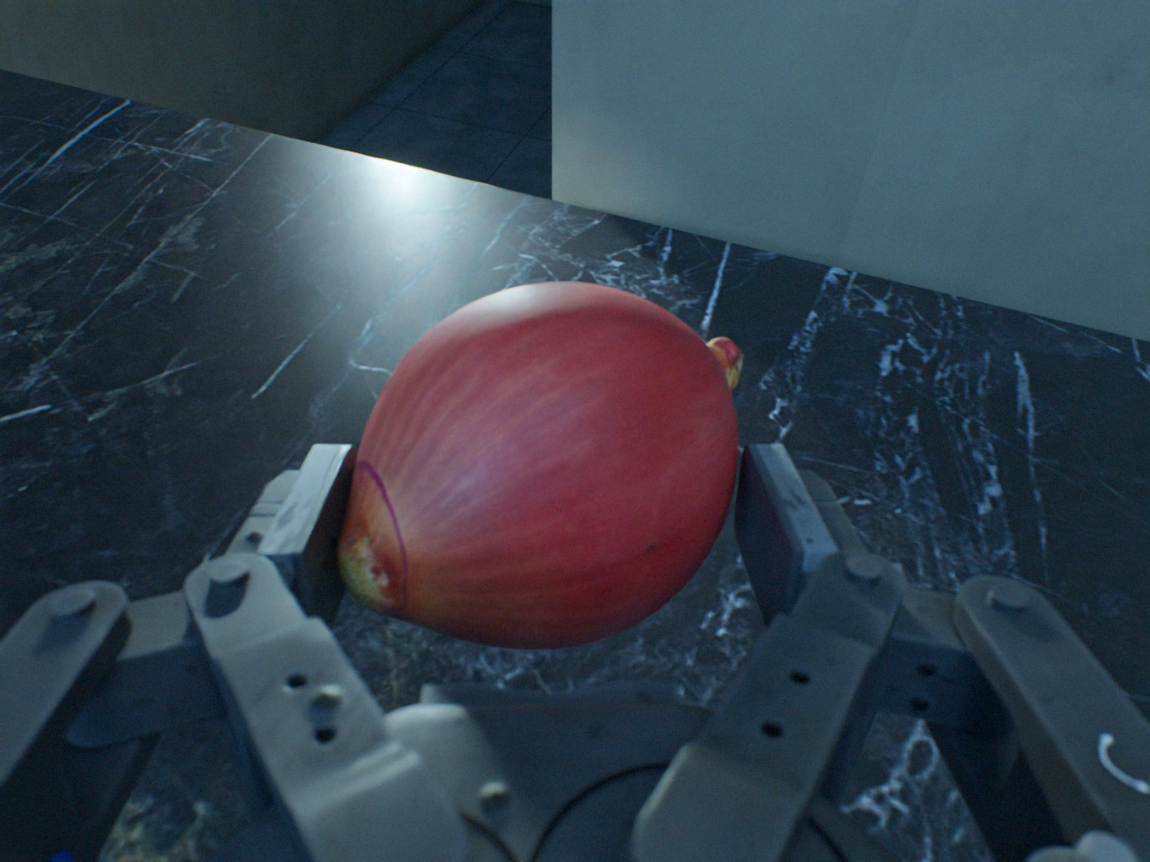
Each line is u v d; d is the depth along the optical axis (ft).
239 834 0.273
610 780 0.288
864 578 0.382
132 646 0.363
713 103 2.025
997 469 1.582
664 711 0.318
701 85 2.004
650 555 0.453
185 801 1.139
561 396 0.430
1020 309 2.117
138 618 0.379
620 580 0.451
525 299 0.482
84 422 1.599
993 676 0.348
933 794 1.173
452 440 0.434
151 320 1.802
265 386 1.677
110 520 1.448
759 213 2.189
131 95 5.335
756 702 0.296
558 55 2.080
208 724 1.212
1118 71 1.680
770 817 0.245
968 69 1.775
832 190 2.073
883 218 2.076
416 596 0.448
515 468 0.424
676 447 0.452
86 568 1.382
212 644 0.341
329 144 7.280
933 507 1.516
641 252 2.017
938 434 1.639
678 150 2.145
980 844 1.130
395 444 0.453
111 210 2.075
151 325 1.791
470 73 8.270
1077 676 0.334
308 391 1.671
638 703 0.326
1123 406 1.706
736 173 2.132
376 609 0.458
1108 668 1.311
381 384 1.690
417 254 1.987
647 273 1.962
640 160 2.204
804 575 0.417
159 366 1.708
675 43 1.956
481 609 0.453
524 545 0.430
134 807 1.132
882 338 1.828
